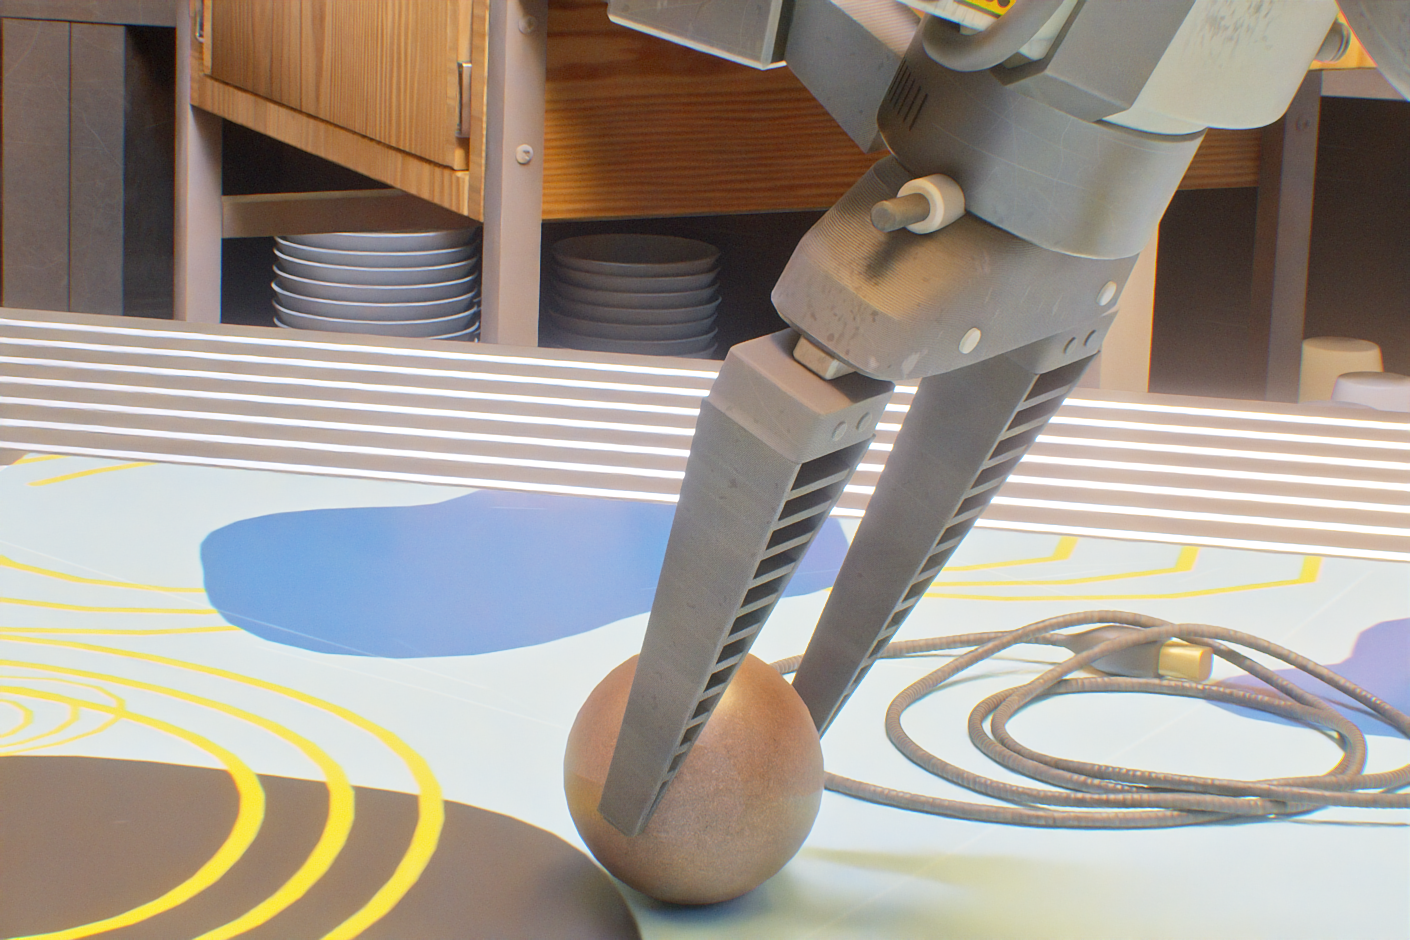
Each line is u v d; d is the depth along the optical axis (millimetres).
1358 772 1019
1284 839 978
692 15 853
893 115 829
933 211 808
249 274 3199
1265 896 936
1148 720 1072
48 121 2843
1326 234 3151
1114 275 872
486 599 1166
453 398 1434
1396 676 1124
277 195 2469
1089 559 1240
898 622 934
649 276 3097
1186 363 3191
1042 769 1014
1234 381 3188
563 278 3130
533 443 1375
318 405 1421
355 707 1056
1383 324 3159
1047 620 1110
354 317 2960
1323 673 1094
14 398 1407
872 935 899
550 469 1342
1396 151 3128
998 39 778
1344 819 995
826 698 936
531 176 2021
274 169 3251
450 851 945
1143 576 1222
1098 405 1471
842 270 807
